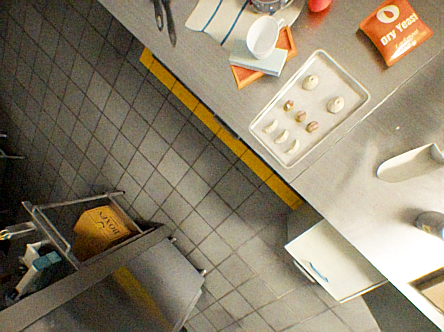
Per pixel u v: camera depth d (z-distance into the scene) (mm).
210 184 1629
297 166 633
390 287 993
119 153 1934
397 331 809
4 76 2342
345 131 562
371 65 506
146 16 705
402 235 569
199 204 1718
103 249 1624
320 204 634
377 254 606
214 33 631
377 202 573
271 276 1618
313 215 911
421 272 574
